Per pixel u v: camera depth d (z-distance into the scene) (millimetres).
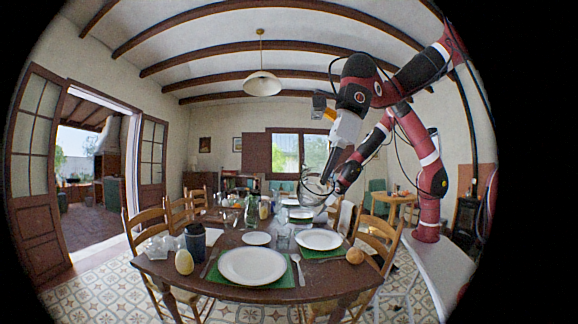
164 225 882
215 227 855
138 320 445
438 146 278
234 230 823
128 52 1176
